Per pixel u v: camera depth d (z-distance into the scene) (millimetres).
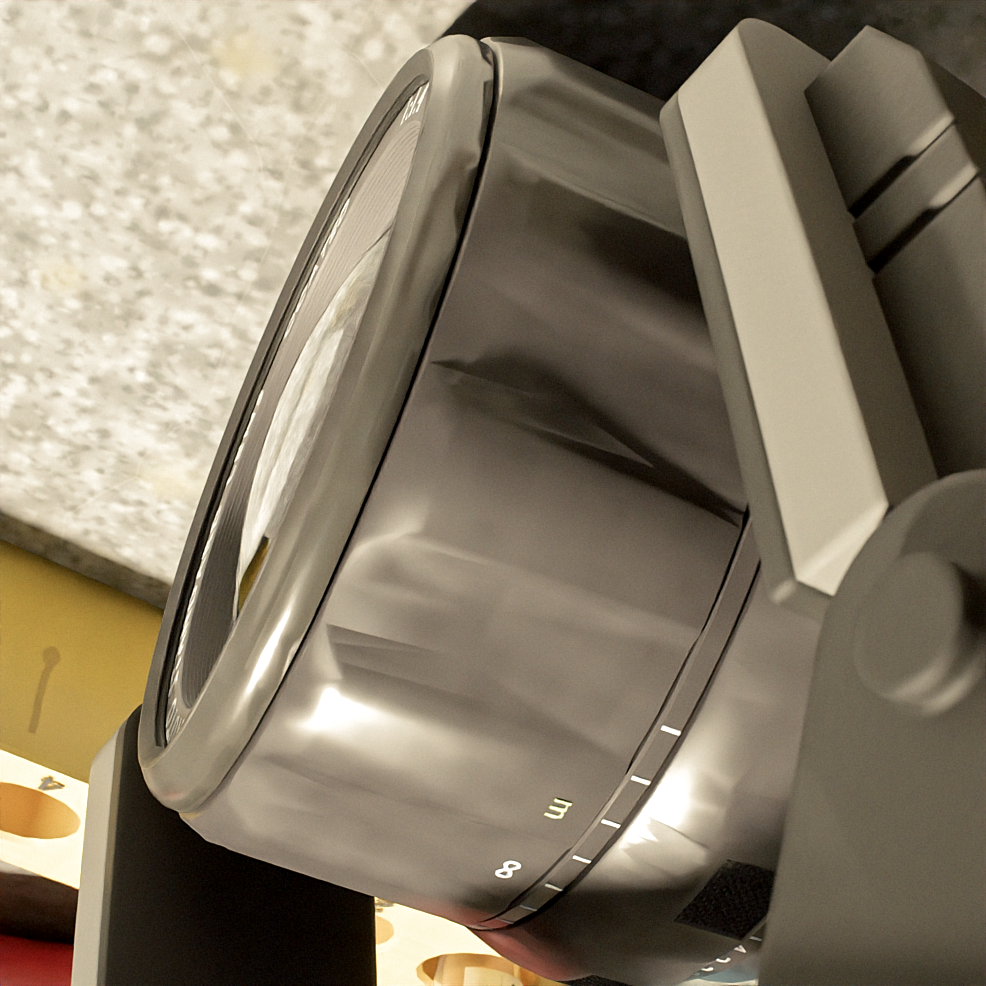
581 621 88
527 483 86
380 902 183
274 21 122
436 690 88
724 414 90
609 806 93
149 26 123
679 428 89
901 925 51
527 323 87
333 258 128
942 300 69
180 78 126
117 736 125
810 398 67
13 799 184
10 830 181
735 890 94
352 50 123
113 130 131
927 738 53
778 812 92
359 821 96
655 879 94
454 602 87
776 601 65
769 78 82
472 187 89
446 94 95
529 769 91
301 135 130
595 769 91
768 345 71
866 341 69
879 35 80
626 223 91
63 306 148
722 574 89
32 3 121
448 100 94
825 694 58
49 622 175
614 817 93
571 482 86
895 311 71
